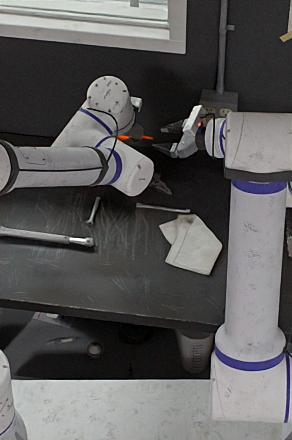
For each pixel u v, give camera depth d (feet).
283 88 11.664
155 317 10.955
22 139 12.463
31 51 11.817
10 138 12.473
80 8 11.760
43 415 10.312
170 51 11.535
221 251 11.459
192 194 11.945
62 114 12.323
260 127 8.579
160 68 11.722
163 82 11.836
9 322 12.574
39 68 11.950
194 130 10.621
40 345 12.380
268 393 9.430
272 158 8.596
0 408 9.541
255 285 9.059
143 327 12.391
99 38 11.556
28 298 11.096
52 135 12.545
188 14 11.232
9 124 12.529
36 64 11.921
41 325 12.547
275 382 9.434
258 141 8.560
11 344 12.389
